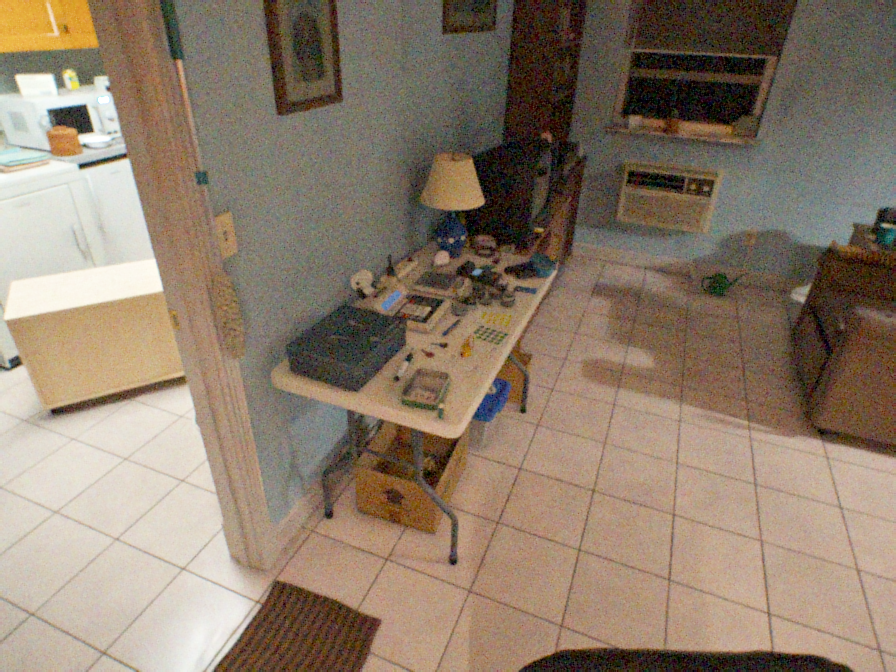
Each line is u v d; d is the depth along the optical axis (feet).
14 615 5.687
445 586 6.103
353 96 5.910
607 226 13.878
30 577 6.062
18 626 5.594
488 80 9.724
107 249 11.221
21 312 7.616
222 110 4.278
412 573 6.232
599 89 12.512
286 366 5.444
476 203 7.356
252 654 5.388
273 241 5.187
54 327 7.832
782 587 6.203
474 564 6.354
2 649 5.387
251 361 5.263
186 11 3.796
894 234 9.840
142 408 8.618
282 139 4.998
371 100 6.264
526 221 8.348
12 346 9.255
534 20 10.043
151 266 9.043
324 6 5.066
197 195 4.170
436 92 7.830
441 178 7.202
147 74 3.650
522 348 10.449
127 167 11.245
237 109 4.419
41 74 10.362
